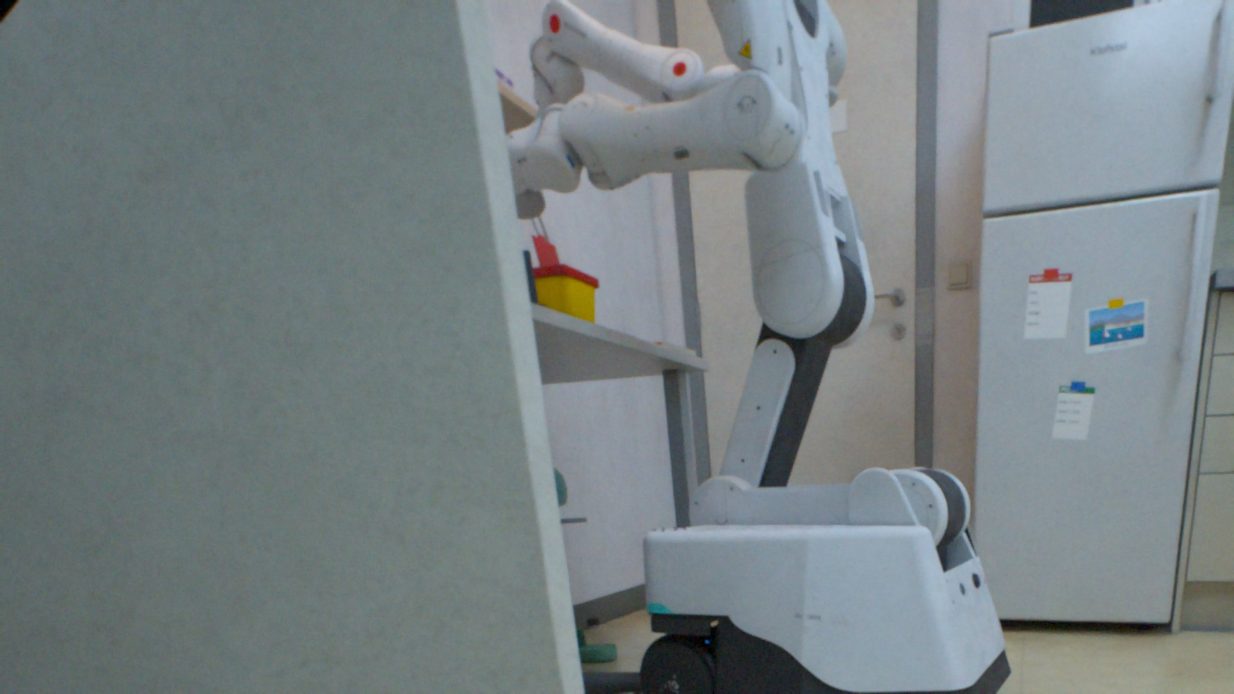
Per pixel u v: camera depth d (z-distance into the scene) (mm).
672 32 2377
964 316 2408
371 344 653
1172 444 1811
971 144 2256
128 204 654
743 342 2620
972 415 2496
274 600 759
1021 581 2013
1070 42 1625
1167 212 1670
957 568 1247
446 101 579
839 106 2311
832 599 1157
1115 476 1868
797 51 1103
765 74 921
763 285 1186
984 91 2207
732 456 1339
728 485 1322
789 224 1139
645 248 2540
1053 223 1736
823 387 2593
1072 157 1687
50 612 819
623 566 2513
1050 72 1651
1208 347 1770
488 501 680
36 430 747
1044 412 1867
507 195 618
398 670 758
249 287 658
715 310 2612
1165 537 1880
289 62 592
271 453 706
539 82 1507
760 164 1014
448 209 605
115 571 785
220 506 735
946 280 2390
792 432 1343
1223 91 1581
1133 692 1495
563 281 1439
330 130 603
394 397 665
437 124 586
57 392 728
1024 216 1748
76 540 781
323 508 714
